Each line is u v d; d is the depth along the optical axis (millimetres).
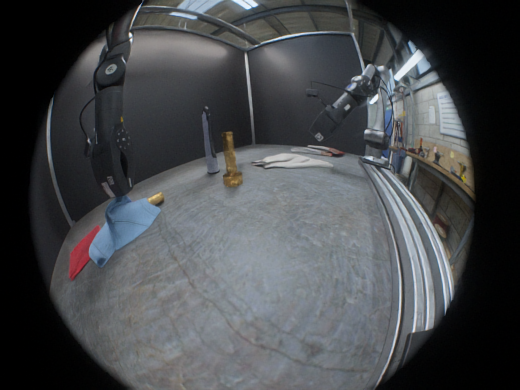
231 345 61
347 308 72
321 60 500
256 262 140
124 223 169
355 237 146
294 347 55
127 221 175
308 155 644
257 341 64
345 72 458
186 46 375
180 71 468
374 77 2009
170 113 560
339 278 103
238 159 636
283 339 63
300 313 82
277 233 178
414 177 658
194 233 189
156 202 268
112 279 91
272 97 914
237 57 719
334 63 460
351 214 191
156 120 510
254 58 757
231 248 161
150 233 189
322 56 472
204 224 208
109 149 110
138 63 234
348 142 739
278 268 130
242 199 272
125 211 176
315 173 384
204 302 97
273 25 1721
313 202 239
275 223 198
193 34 332
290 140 1029
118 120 116
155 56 282
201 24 1385
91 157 99
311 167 443
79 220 229
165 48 287
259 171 431
